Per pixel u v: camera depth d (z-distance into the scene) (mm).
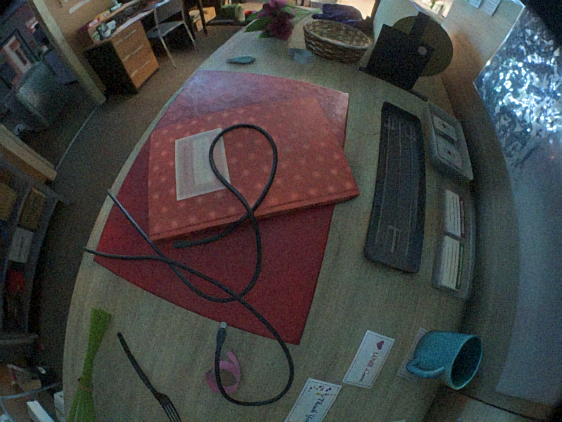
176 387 235
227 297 277
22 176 717
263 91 384
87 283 274
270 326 260
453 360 158
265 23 406
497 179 239
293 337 262
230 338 261
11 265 941
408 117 362
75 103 1746
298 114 344
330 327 265
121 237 298
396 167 332
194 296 276
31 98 1107
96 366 231
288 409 229
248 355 254
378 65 389
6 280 726
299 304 274
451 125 373
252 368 249
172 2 1086
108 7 880
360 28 479
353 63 432
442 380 165
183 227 286
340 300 276
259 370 248
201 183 304
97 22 801
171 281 281
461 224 290
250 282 277
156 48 1958
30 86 991
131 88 1578
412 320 263
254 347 258
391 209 309
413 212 308
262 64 417
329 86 394
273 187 303
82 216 1276
